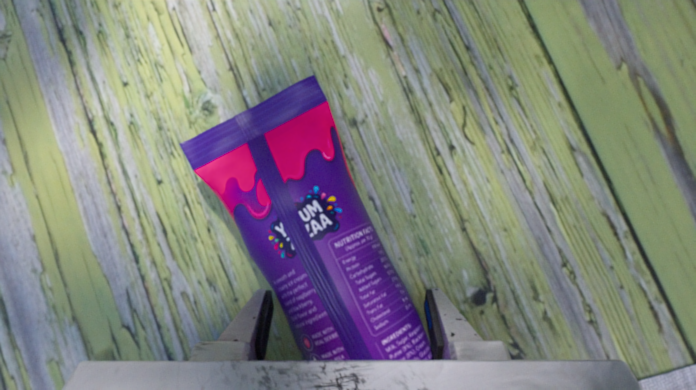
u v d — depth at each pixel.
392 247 0.181
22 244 0.188
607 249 0.178
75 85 0.195
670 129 0.182
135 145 0.191
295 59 0.192
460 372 0.105
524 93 0.187
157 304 0.183
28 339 0.183
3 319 0.184
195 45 0.195
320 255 0.148
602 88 0.186
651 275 0.176
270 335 0.179
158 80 0.194
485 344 0.129
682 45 0.186
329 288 0.146
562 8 0.190
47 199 0.190
